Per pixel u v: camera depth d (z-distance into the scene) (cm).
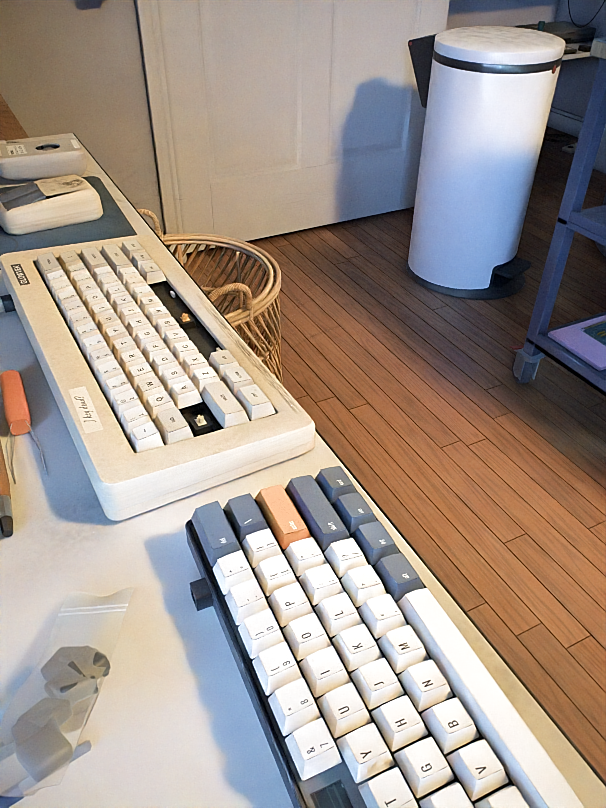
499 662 33.4
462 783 26.8
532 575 128.6
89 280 56.6
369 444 157.4
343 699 28.7
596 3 315.9
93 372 47.6
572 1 326.6
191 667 33.0
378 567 34.5
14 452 44.9
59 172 83.1
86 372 46.6
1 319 58.1
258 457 42.4
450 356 186.7
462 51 176.0
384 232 250.9
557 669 113.6
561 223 147.8
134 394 43.9
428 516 140.0
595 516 140.7
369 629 32.2
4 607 35.6
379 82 229.9
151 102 195.0
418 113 243.6
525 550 133.3
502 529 137.5
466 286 212.6
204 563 35.7
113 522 40.2
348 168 242.7
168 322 51.6
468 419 165.2
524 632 118.9
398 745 27.8
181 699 31.7
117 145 198.8
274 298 127.4
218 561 34.1
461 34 184.3
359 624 32.3
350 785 27.4
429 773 26.4
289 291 214.7
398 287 217.6
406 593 33.6
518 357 172.9
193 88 202.4
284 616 32.1
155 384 45.1
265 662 29.8
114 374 46.0
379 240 245.4
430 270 214.5
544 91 181.1
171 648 33.8
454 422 164.2
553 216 264.0
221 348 51.7
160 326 51.0
